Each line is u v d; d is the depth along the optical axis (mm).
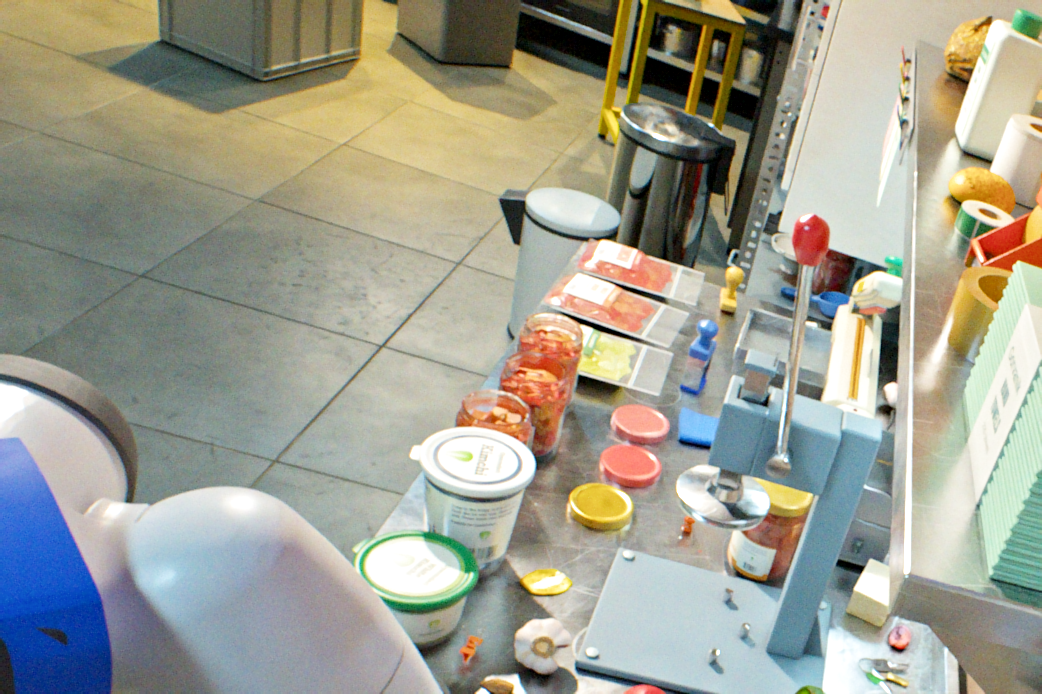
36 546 435
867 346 1960
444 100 4473
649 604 1301
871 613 1434
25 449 458
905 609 630
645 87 5518
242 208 3287
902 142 1453
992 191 1178
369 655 532
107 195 3087
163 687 477
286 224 3305
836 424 1150
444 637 1165
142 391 2524
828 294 2618
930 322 909
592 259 1886
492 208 3875
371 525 2453
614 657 1214
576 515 1387
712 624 1313
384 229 3491
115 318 2690
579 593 1290
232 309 2885
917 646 1439
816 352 1911
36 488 448
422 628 1118
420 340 3083
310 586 504
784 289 2600
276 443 2549
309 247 3252
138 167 3258
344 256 3282
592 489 1432
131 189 3154
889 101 1924
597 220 3105
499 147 4306
